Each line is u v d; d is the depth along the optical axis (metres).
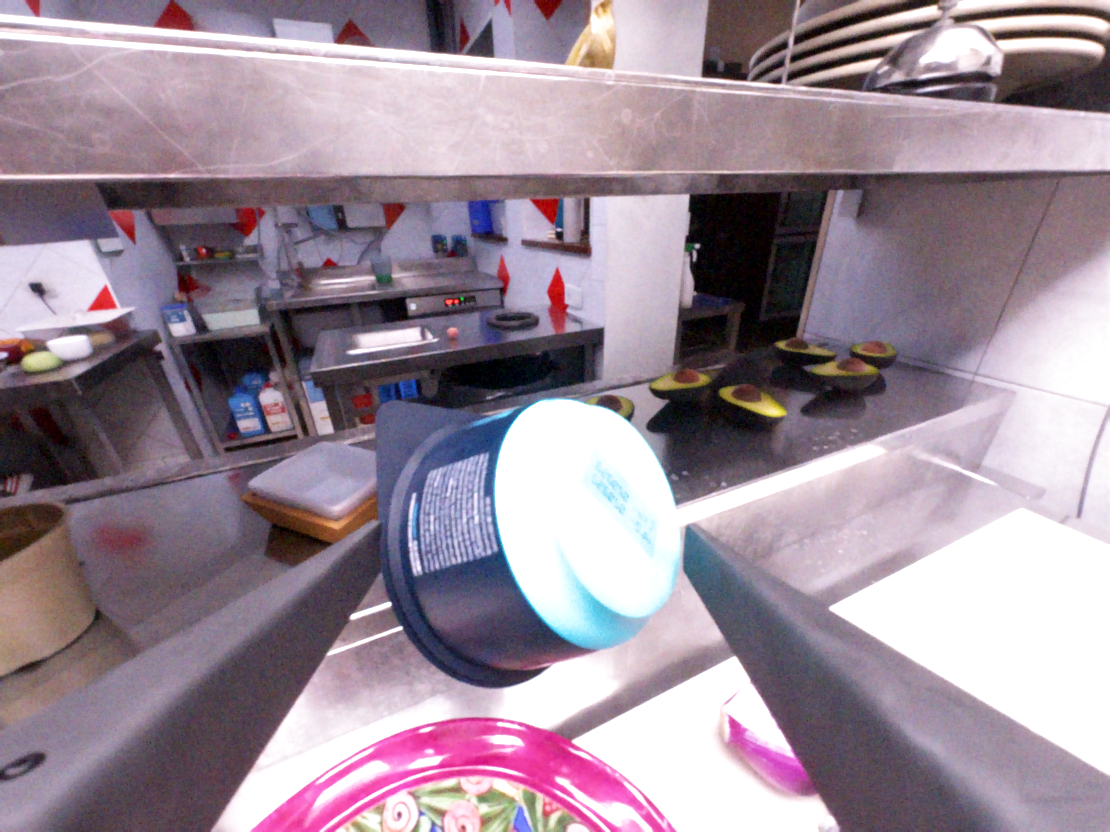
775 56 0.452
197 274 2.460
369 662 0.336
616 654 0.409
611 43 0.240
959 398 0.607
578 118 0.187
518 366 1.977
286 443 0.551
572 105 0.184
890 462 0.552
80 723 0.055
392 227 2.992
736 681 0.381
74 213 0.299
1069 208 0.550
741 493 0.443
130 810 0.053
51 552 0.280
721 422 0.566
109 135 0.135
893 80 0.303
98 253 1.802
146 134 0.138
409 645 0.345
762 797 0.306
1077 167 0.357
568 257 1.867
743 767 0.322
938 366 0.714
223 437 2.565
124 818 0.052
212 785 0.067
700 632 0.427
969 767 0.051
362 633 0.319
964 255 0.655
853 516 0.571
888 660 0.071
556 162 0.191
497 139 0.178
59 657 0.290
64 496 0.459
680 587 0.471
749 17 3.407
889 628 0.422
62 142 0.131
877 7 0.372
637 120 0.198
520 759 0.248
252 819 0.306
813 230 3.505
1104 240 0.530
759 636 0.094
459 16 2.520
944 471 0.632
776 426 0.551
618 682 0.385
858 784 0.065
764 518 0.484
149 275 2.199
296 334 2.942
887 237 0.743
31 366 1.366
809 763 0.076
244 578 0.348
